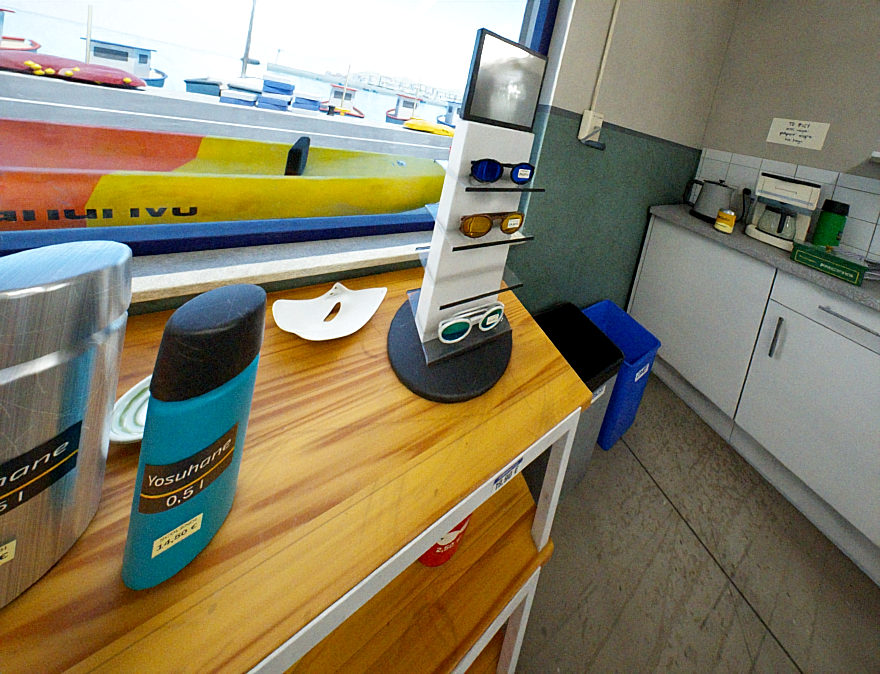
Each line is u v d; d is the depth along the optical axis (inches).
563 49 33.93
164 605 8.07
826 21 53.66
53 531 8.04
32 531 7.65
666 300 51.62
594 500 32.76
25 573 7.70
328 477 11.39
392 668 13.27
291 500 10.57
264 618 8.20
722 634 25.39
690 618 25.88
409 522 10.67
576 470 32.70
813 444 34.82
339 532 10.07
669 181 60.94
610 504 32.72
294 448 12.04
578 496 32.80
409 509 11.01
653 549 29.82
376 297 20.33
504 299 24.97
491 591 16.02
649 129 50.91
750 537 32.57
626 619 25.05
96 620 7.66
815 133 52.50
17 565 7.54
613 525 30.99
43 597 7.80
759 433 38.90
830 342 34.96
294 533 9.83
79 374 7.84
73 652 7.21
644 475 36.39
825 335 35.38
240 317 8.68
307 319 18.38
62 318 7.33
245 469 11.10
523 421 15.17
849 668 25.09
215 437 8.59
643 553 29.36
